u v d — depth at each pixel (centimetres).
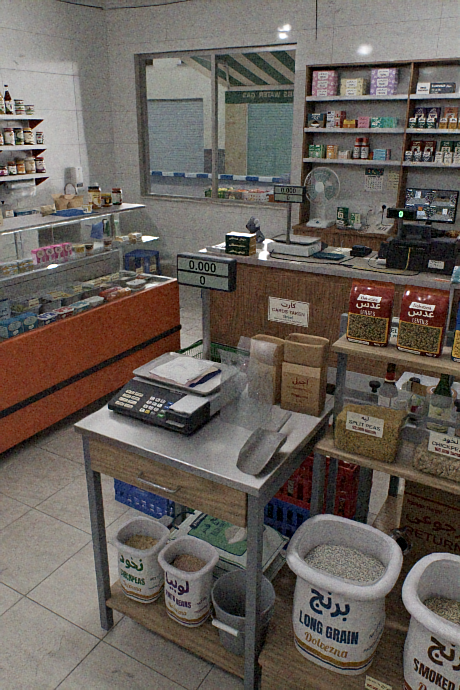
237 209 600.9
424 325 156.3
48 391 323.0
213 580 207.8
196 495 162.2
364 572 164.5
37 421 321.6
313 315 378.3
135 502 280.4
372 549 171.9
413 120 469.3
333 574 164.3
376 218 529.4
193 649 186.6
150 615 198.7
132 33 600.3
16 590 227.4
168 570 185.5
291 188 376.9
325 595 157.0
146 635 207.6
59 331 323.3
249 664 174.3
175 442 169.0
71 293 374.3
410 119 470.3
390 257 357.6
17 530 261.0
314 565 168.1
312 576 153.3
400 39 474.0
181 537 199.5
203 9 552.8
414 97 462.0
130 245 690.4
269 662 169.1
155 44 590.6
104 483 295.5
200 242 637.3
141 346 390.5
